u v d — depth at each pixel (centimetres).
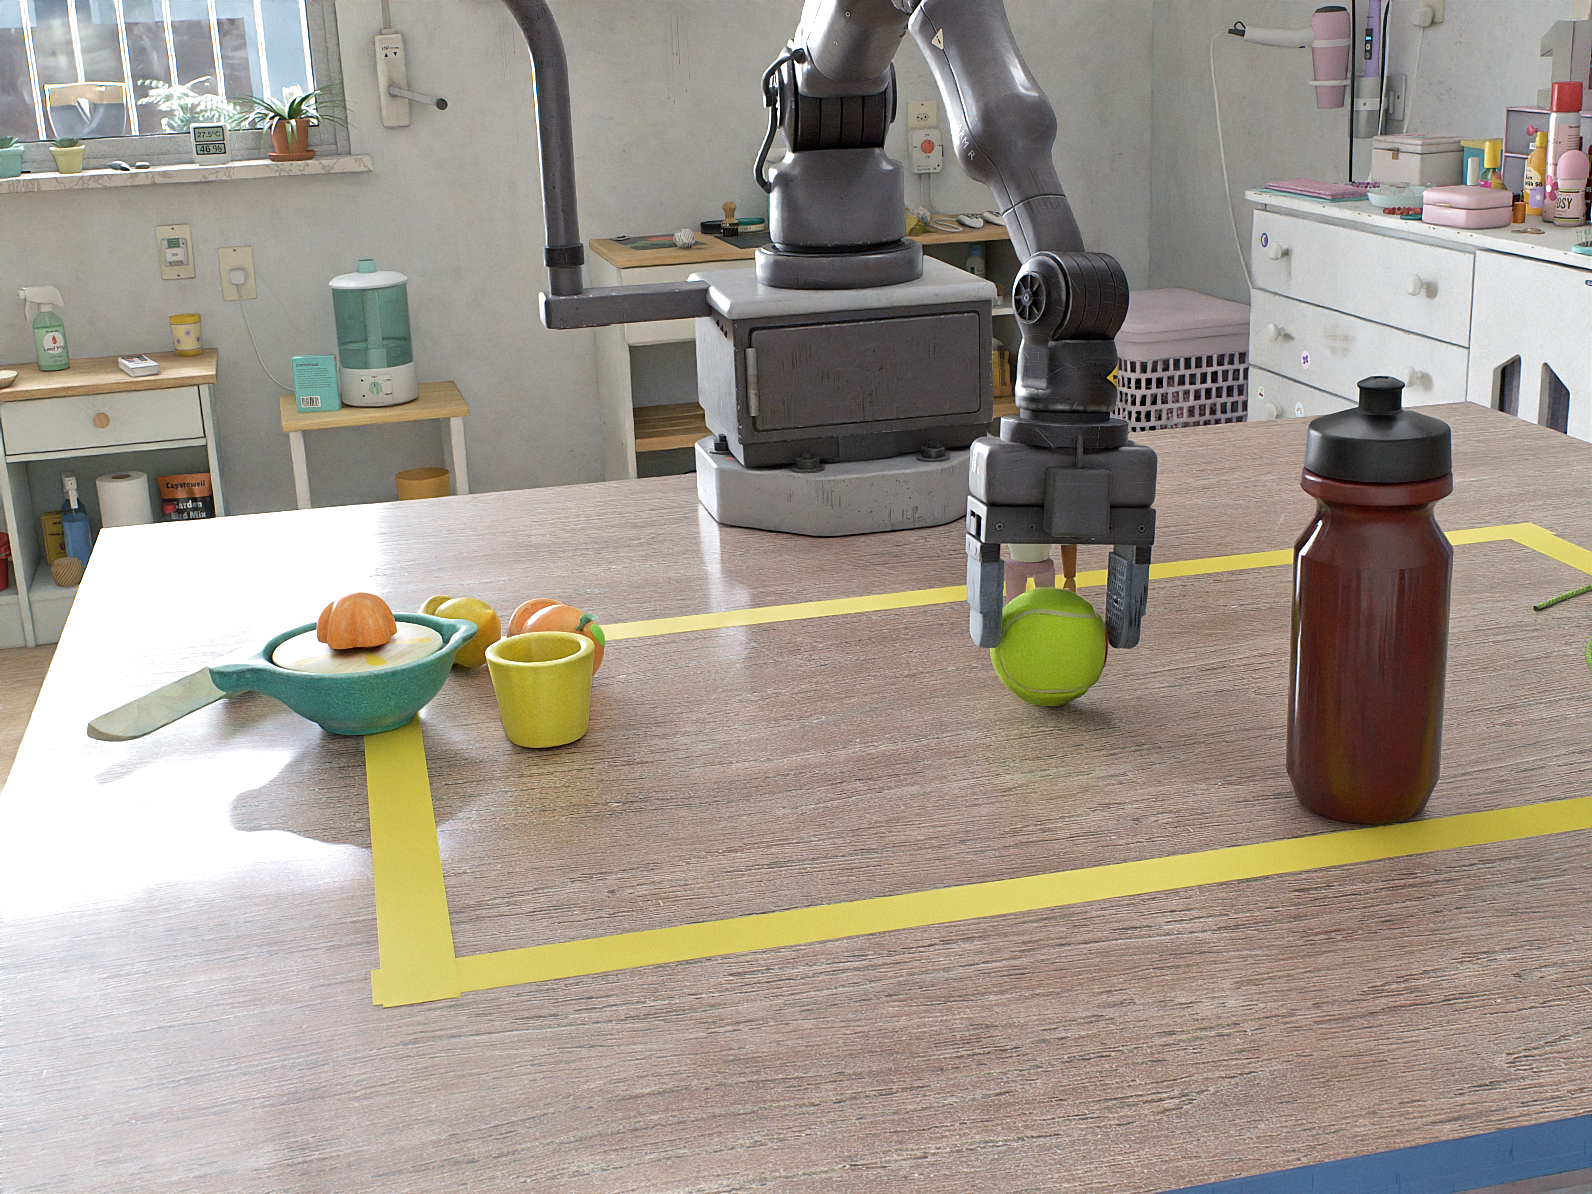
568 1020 81.3
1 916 92.6
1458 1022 78.4
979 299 150.6
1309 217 348.3
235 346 454.0
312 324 457.0
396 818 101.7
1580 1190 75.3
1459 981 81.5
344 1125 74.4
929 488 149.9
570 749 110.1
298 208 449.1
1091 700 114.2
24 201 433.9
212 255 447.2
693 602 135.2
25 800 106.0
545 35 146.7
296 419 428.9
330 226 452.0
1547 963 82.6
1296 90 424.9
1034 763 105.5
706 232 464.1
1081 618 110.6
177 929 90.6
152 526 160.4
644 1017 81.3
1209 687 115.5
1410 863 92.2
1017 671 110.9
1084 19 484.2
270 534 156.6
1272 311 361.2
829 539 148.9
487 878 94.5
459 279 462.8
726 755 108.3
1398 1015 79.1
